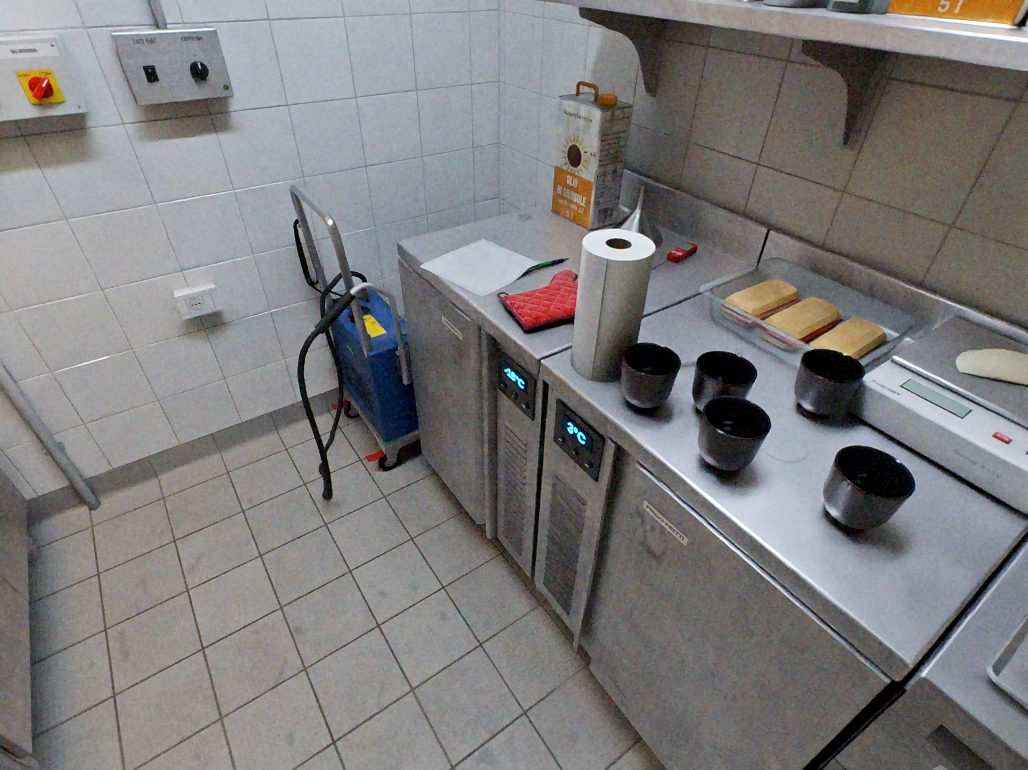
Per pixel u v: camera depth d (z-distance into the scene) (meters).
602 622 1.155
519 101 1.839
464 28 1.731
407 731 1.328
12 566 1.369
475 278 1.230
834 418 0.892
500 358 1.161
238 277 1.730
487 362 1.184
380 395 1.747
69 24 1.229
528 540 1.396
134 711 1.349
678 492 0.804
